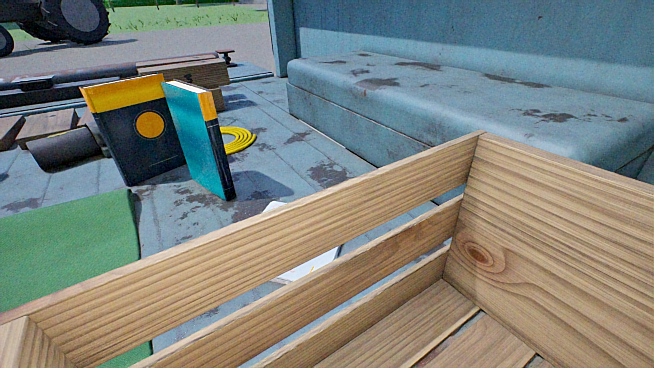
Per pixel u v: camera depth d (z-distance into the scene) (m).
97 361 0.189
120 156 0.691
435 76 0.750
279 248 0.234
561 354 0.328
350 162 0.794
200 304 0.215
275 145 0.903
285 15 1.527
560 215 0.283
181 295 0.202
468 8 0.776
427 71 0.801
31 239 0.544
